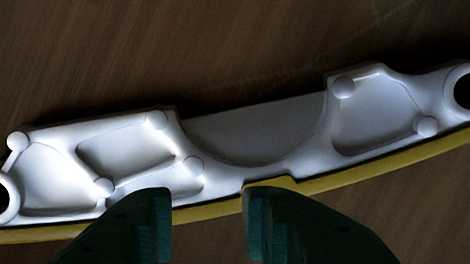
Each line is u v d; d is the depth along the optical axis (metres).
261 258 0.113
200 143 0.136
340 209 0.147
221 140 0.136
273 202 0.106
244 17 0.137
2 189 0.143
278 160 0.136
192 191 0.138
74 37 0.136
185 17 0.136
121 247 0.093
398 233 0.148
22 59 0.137
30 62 0.137
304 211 0.103
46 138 0.133
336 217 0.100
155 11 0.136
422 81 0.133
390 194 0.146
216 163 0.135
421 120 0.134
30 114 0.139
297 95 0.137
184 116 0.141
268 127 0.136
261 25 0.137
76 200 0.138
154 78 0.139
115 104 0.140
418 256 0.150
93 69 0.138
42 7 0.135
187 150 0.134
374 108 0.136
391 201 0.147
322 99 0.136
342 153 0.137
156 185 0.138
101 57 0.137
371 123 0.137
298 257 0.092
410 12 0.138
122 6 0.135
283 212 0.102
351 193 0.146
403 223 0.148
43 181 0.137
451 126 0.135
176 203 0.136
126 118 0.133
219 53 0.138
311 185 0.135
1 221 0.135
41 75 0.138
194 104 0.140
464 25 0.139
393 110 0.136
